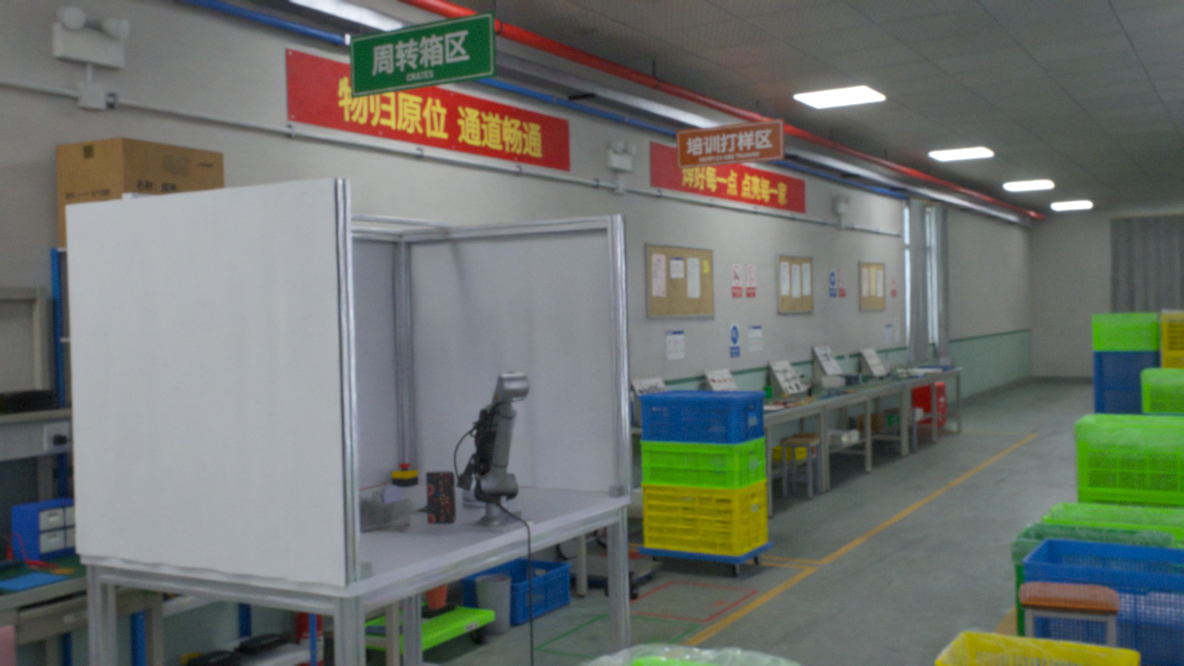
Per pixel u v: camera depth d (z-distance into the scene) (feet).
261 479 8.889
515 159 21.655
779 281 33.427
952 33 22.957
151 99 14.583
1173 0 20.980
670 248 27.260
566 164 23.252
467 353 13.475
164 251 9.392
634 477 25.624
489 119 20.939
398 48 14.464
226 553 9.085
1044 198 60.362
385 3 18.507
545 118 22.588
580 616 18.539
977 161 43.782
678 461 22.881
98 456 9.875
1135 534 17.085
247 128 15.947
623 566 12.374
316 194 8.551
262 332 8.851
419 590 9.299
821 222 36.566
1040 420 47.360
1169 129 36.958
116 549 9.824
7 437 12.063
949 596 19.266
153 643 12.065
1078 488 21.993
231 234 8.972
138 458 9.603
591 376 12.666
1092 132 37.094
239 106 15.829
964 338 54.267
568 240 12.760
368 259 13.475
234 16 15.780
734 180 30.713
